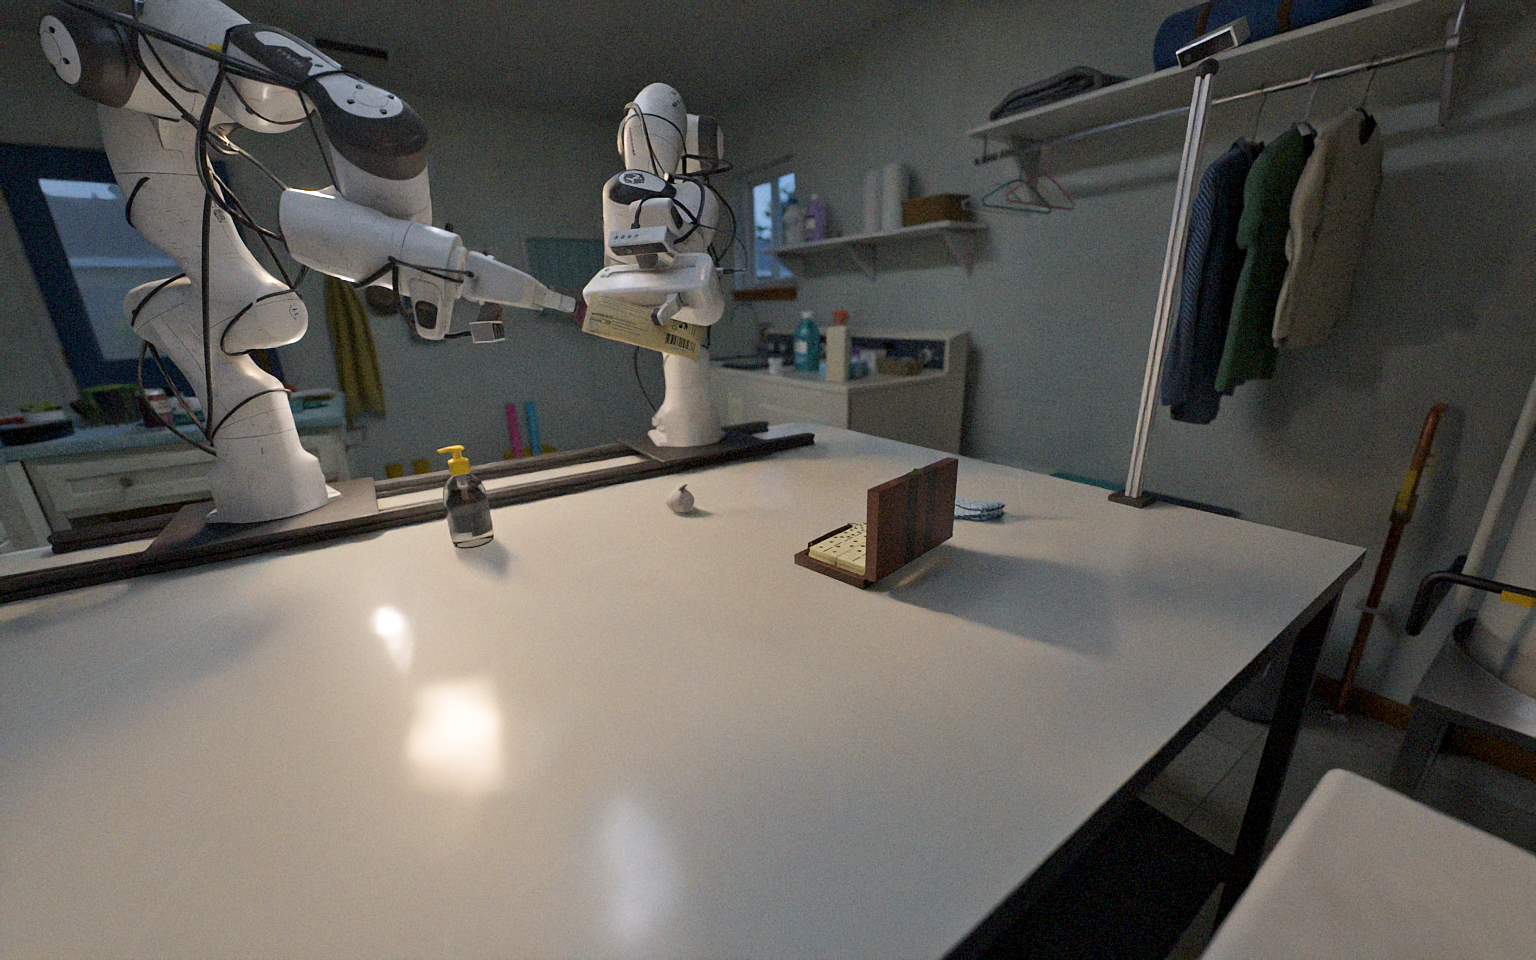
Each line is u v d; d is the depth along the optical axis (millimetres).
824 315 3402
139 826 435
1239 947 332
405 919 363
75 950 350
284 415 986
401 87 3272
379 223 663
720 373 2984
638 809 438
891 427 2368
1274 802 971
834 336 2303
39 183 2672
